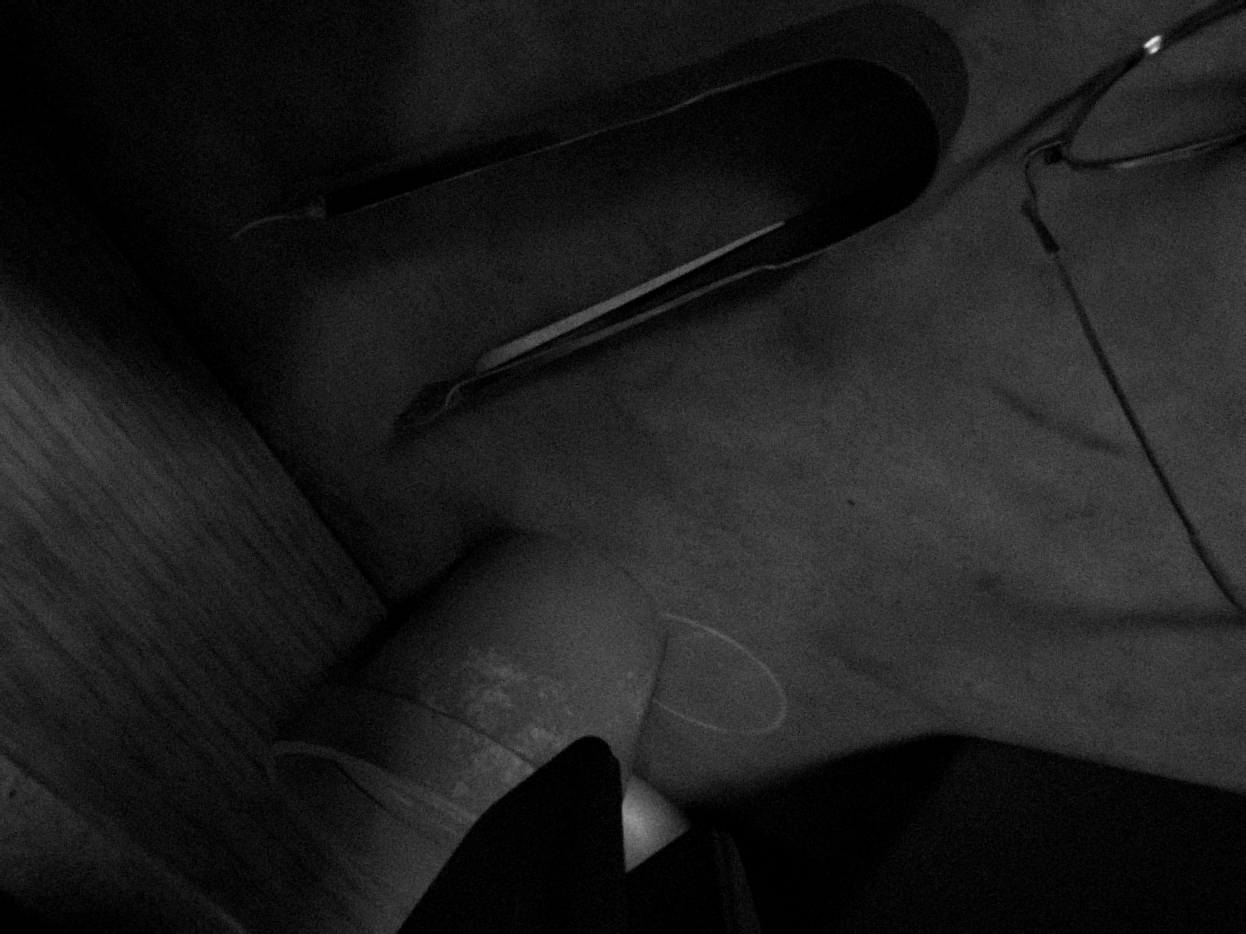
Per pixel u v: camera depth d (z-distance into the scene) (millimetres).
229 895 373
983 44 171
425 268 272
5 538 300
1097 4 160
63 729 318
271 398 355
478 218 250
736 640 337
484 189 243
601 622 319
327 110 246
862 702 331
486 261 260
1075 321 200
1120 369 204
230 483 364
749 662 343
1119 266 189
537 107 219
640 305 233
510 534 344
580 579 325
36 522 307
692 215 222
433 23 215
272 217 249
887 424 241
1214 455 208
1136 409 209
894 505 259
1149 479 220
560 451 304
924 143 188
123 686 334
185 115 270
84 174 308
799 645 323
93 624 324
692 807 450
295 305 309
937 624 286
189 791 357
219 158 276
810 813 404
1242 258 178
